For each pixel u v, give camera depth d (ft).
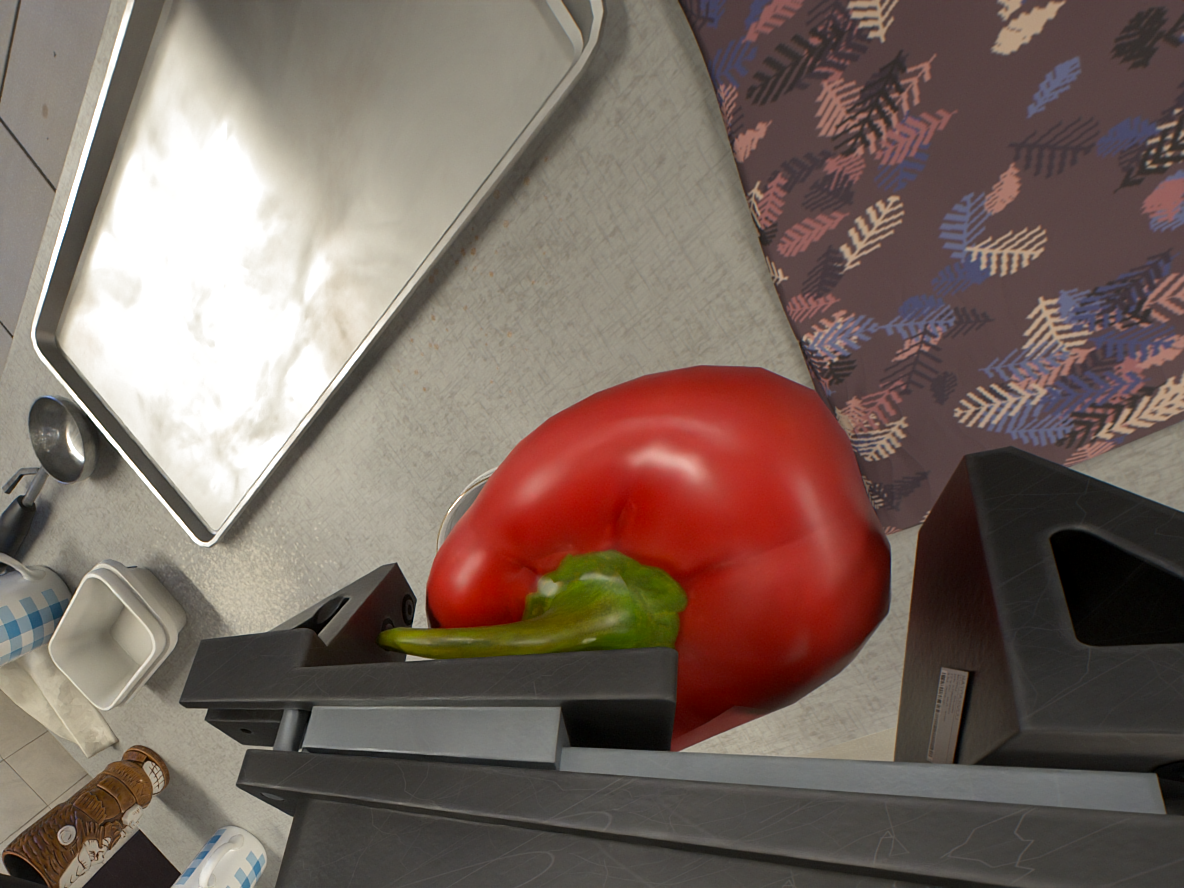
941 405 0.655
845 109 0.585
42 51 2.835
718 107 0.640
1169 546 0.189
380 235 0.839
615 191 0.711
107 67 0.892
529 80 0.690
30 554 1.606
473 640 0.324
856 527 0.251
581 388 0.832
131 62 0.846
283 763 0.284
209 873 1.552
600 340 0.793
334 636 0.341
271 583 1.274
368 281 0.877
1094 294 0.582
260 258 0.929
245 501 1.125
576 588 0.337
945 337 0.636
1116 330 0.582
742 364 0.741
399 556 1.100
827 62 0.573
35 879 1.565
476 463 0.950
